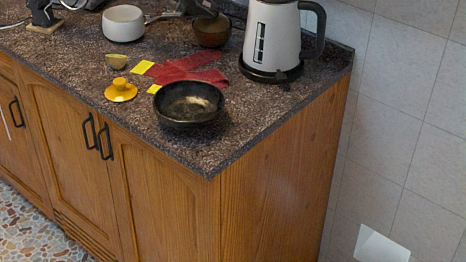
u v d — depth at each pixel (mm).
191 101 1308
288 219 1629
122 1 1758
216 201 1230
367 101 1541
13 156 2025
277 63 1375
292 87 1393
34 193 2086
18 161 2015
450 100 1366
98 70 1436
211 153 1187
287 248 1733
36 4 1526
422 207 1596
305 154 1516
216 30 1476
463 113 1360
